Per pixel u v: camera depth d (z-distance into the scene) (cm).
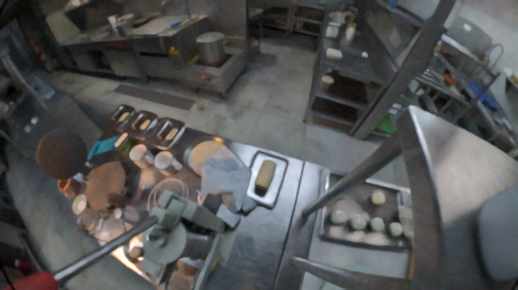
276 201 63.0
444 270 6.6
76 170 51.9
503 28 97.8
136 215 54.1
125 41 170.7
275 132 192.7
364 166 26.0
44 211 105.0
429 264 7.9
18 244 55.2
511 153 104.9
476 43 152.3
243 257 51.5
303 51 326.9
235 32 209.4
